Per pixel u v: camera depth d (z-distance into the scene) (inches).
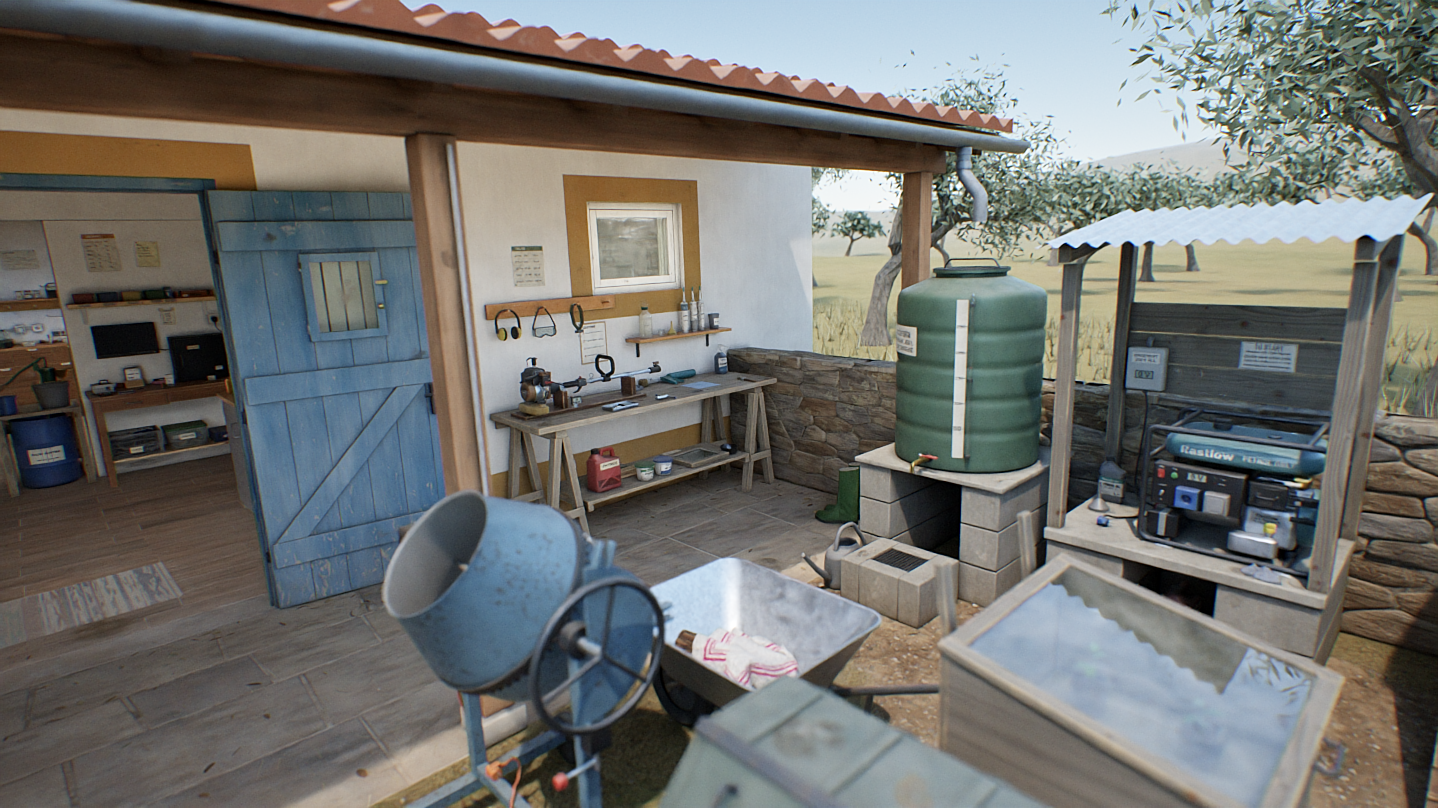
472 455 98.53
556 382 171.84
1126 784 51.51
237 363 137.14
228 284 134.47
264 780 99.93
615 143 107.96
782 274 239.66
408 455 157.37
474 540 83.20
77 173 120.12
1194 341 134.12
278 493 144.30
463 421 97.03
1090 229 127.51
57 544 187.90
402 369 153.27
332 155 145.35
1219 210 127.28
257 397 139.12
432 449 160.20
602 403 179.80
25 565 175.28
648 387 201.31
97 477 246.50
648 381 207.30
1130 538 125.29
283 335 140.70
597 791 70.54
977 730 59.68
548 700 61.10
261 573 166.19
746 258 227.47
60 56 66.60
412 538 75.59
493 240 170.50
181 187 129.70
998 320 134.24
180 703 118.09
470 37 78.43
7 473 226.79
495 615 67.10
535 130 99.08
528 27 82.63
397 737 107.90
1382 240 89.53
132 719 114.36
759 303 234.04
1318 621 104.74
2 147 113.85
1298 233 100.46
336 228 142.38
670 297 208.71
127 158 124.15
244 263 135.38
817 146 138.44
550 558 70.89
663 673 110.08
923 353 141.23
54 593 159.35
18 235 337.56
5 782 101.36
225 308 136.50
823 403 202.56
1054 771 55.34
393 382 152.64
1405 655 119.66
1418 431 115.51
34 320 344.95
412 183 92.07
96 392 234.08
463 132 92.48
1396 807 88.79
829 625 97.63
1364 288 95.41
